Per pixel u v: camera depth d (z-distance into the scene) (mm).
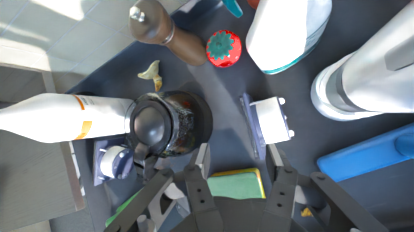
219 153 380
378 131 277
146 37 247
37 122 280
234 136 366
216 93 380
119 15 563
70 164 631
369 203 283
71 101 321
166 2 579
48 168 655
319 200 120
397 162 244
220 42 308
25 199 722
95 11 520
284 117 264
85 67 747
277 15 173
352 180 291
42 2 447
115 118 390
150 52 445
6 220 788
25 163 718
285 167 133
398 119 268
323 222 112
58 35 554
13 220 763
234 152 367
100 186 504
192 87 402
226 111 372
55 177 639
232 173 346
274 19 178
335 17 296
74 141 490
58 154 630
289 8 165
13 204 761
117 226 94
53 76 730
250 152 354
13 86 682
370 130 281
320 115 307
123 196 490
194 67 399
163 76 432
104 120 367
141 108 302
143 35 247
